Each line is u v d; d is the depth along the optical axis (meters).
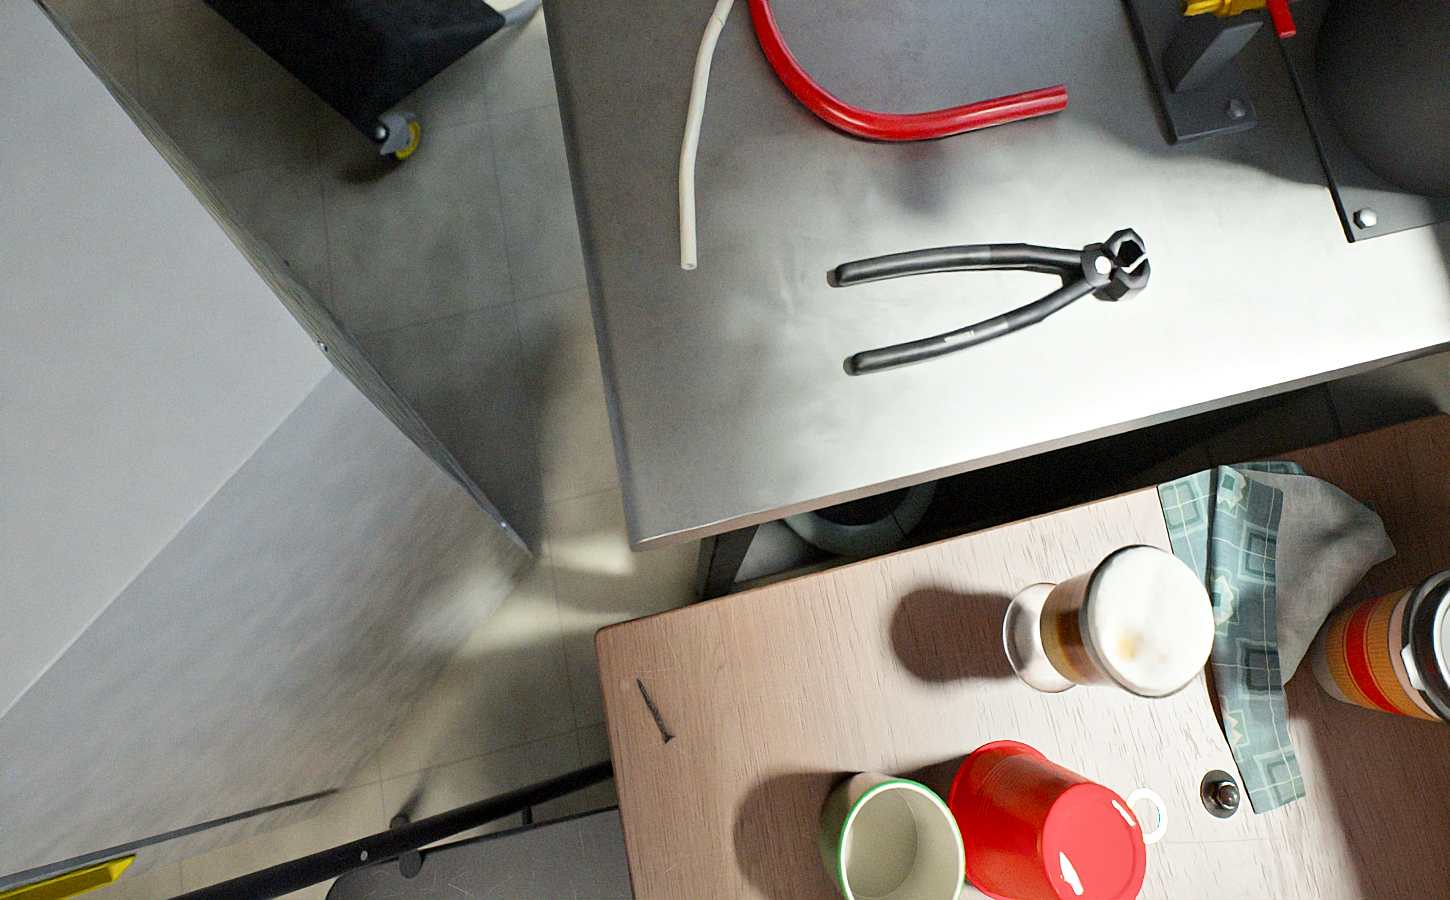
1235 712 0.642
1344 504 0.673
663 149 0.565
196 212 0.591
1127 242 0.546
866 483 0.524
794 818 0.626
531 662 1.371
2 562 0.539
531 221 1.523
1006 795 0.560
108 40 1.567
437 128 1.554
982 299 0.552
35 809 0.621
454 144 1.549
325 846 1.305
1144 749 0.645
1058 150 0.575
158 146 0.650
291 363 0.571
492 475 1.429
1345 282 0.564
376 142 1.445
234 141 1.535
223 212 0.776
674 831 0.622
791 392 0.534
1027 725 0.646
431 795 1.325
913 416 0.534
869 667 0.650
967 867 0.618
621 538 1.416
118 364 0.567
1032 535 0.675
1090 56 0.591
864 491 0.541
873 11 0.592
